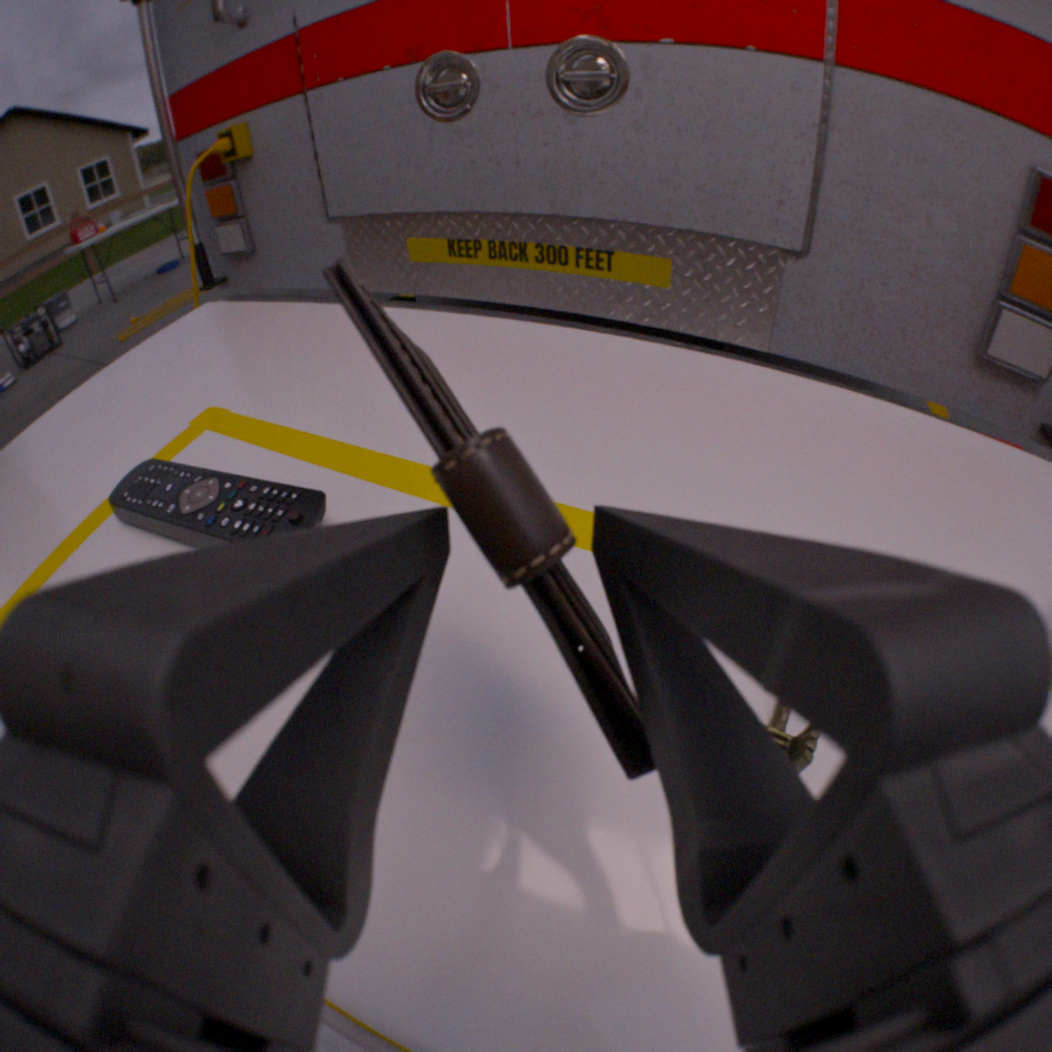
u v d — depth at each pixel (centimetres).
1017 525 25.0
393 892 14.9
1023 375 63.9
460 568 25.6
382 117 86.4
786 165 64.4
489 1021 11.5
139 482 29.1
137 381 46.5
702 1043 10.3
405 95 81.1
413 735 19.4
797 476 29.3
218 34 79.9
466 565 25.7
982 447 31.1
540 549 7.2
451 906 14.5
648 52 60.4
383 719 6.4
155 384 45.1
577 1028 11.2
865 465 29.9
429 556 8.6
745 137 64.4
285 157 103.1
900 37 40.7
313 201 110.2
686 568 5.6
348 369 41.8
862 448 31.2
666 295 92.4
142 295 379.7
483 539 7.3
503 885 15.1
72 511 31.0
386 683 6.7
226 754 18.5
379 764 6.2
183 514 26.4
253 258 132.6
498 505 7.1
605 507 9.4
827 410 34.5
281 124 96.3
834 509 27.2
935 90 43.7
